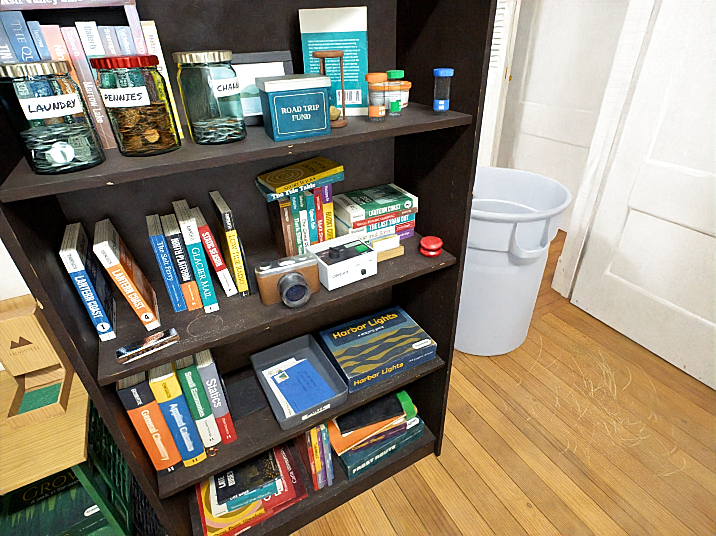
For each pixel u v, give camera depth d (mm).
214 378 828
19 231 516
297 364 1129
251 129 735
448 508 1203
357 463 1176
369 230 975
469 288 1576
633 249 1688
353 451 1188
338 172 874
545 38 2488
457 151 847
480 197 1864
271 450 1199
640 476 1266
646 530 1133
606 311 1867
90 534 865
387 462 1242
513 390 1579
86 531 848
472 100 771
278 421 926
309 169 879
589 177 1811
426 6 812
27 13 577
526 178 1734
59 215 728
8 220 491
